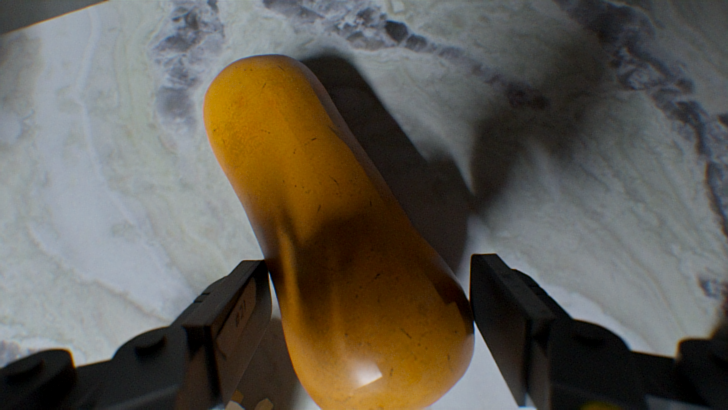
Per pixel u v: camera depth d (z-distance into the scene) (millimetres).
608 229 136
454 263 137
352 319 81
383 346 78
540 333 67
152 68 162
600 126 144
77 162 155
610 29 152
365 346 78
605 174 140
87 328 140
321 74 156
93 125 158
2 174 156
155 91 159
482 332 94
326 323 83
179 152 153
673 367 56
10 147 158
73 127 158
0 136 160
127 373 55
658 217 136
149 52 164
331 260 88
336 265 88
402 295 83
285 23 162
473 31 156
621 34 151
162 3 168
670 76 146
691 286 130
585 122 145
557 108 147
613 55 150
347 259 88
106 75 163
